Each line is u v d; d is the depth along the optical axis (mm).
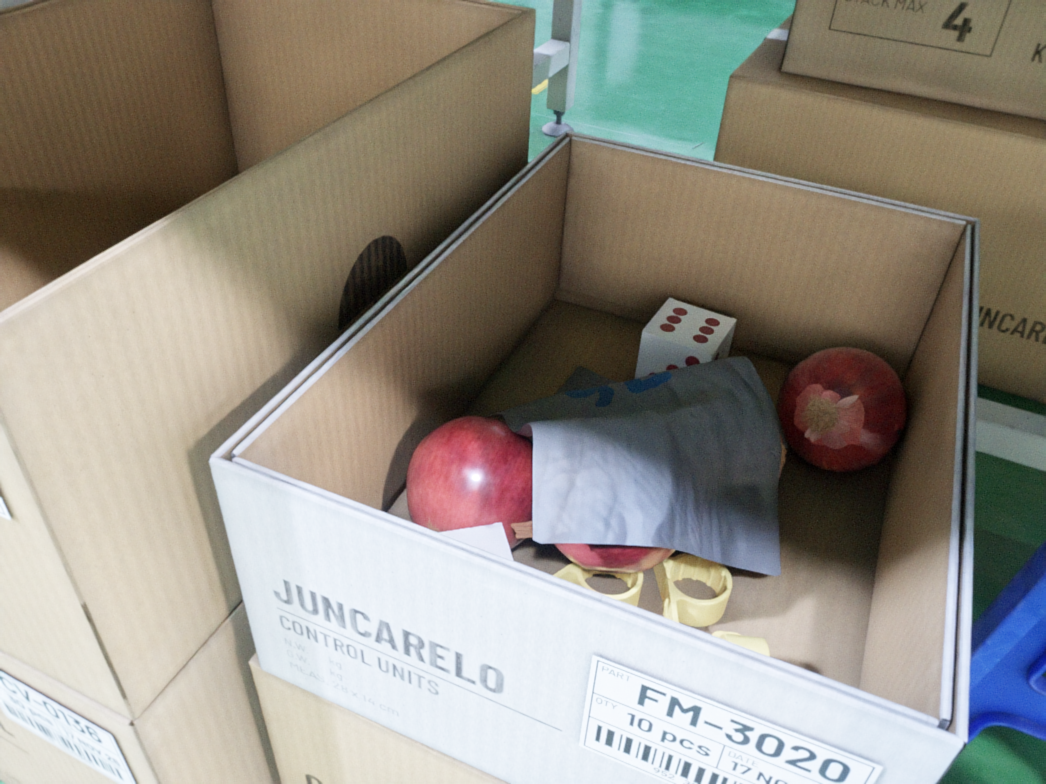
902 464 496
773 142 979
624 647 296
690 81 1836
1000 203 905
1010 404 998
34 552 327
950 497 347
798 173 985
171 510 372
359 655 377
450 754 396
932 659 295
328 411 401
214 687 450
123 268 307
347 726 427
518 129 605
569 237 661
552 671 323
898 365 608
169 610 392
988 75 888
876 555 502
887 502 508
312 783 492
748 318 637
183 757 443
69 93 578
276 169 371
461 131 524
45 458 299
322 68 664
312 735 452
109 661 364
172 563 384
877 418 507
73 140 592
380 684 384
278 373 417
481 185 574
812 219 575
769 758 296
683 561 471
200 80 686
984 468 909
